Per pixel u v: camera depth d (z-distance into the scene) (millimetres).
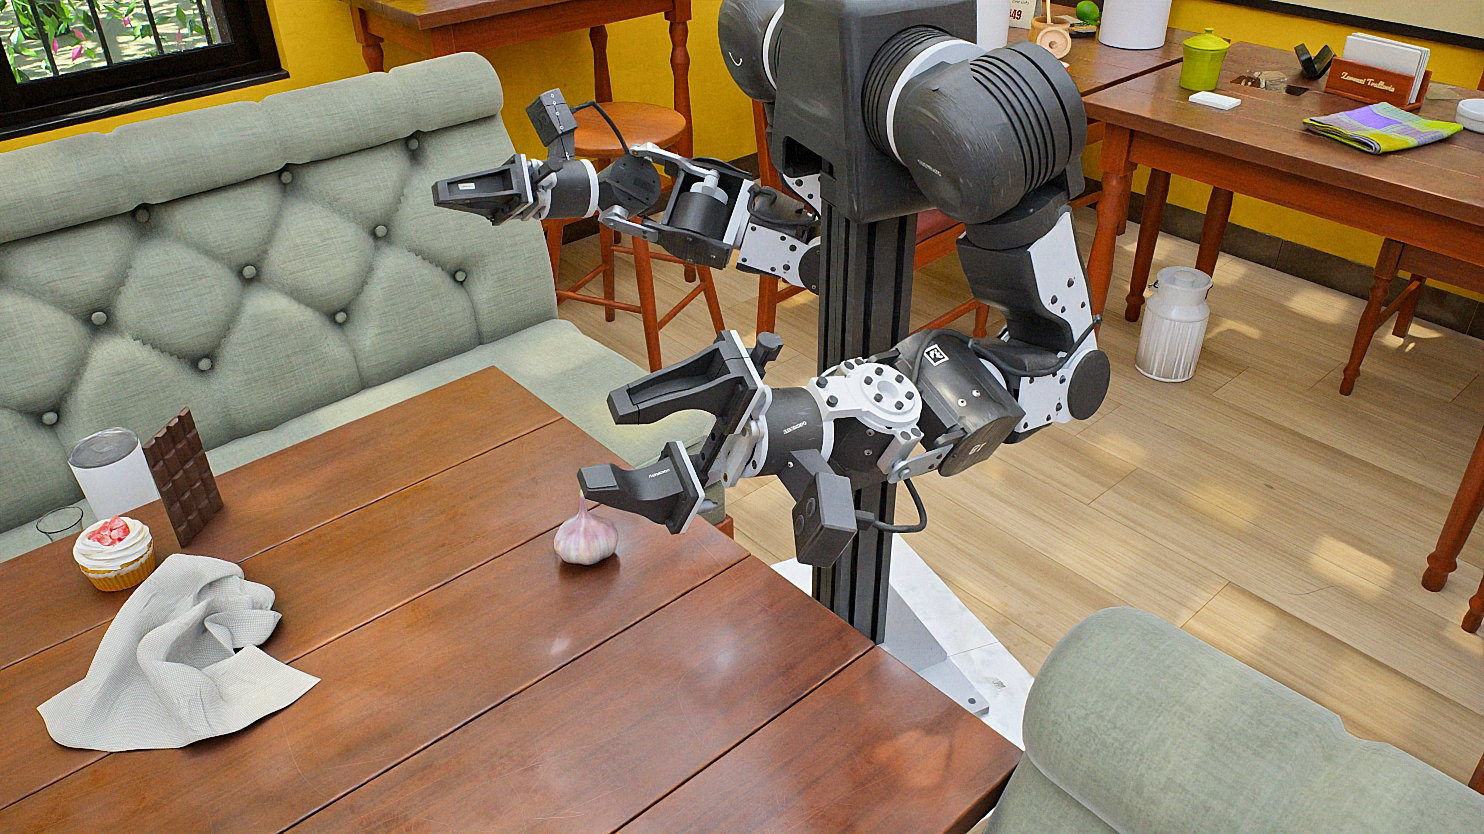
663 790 791
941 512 2253
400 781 801
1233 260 3253
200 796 790
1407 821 584
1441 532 1977
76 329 1611
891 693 866
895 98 752
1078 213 3568
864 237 891
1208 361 2753
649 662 899
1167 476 2345
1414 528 2182
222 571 933
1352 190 1861
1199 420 2526
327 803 785
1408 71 2030
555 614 948
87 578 995
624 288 3150
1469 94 2153
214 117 1698
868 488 1046
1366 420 2516
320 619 947
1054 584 2062
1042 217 747
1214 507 2252
